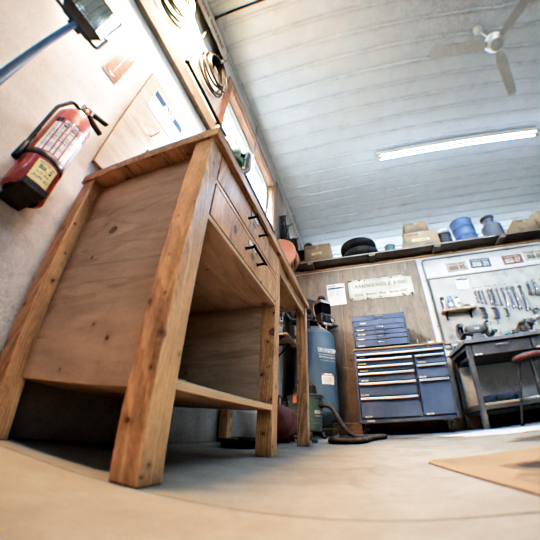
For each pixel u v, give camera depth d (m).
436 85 2.984
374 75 2.967
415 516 0.267
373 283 4.073
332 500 0.361
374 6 2.347
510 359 2.794
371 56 2.786
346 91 3.162
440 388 2.710
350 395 3.402
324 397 2.824
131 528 0.217
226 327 1.217
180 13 1.694
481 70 2.741
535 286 3.228
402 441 1.667
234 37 2.680
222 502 0.340
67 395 0.798
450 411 2.569
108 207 0.890
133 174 0.927
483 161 3.860
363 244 4.277
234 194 0.907
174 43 1.750
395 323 3.293
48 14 0.828
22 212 0.757
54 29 0.858
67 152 0.788
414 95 3.118
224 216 0.808
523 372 2.856
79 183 0.976
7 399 0.574
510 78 2.397
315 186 4.534
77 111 0.840
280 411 1.754
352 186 4.485
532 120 3.158
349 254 4.288
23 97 0.759
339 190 4.588
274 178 4.200
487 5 2.158
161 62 1.580
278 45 2.747
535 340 2.449
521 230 3.547
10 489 0.248
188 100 1.877
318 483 0.483
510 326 3.140
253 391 1.035
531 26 2.230
